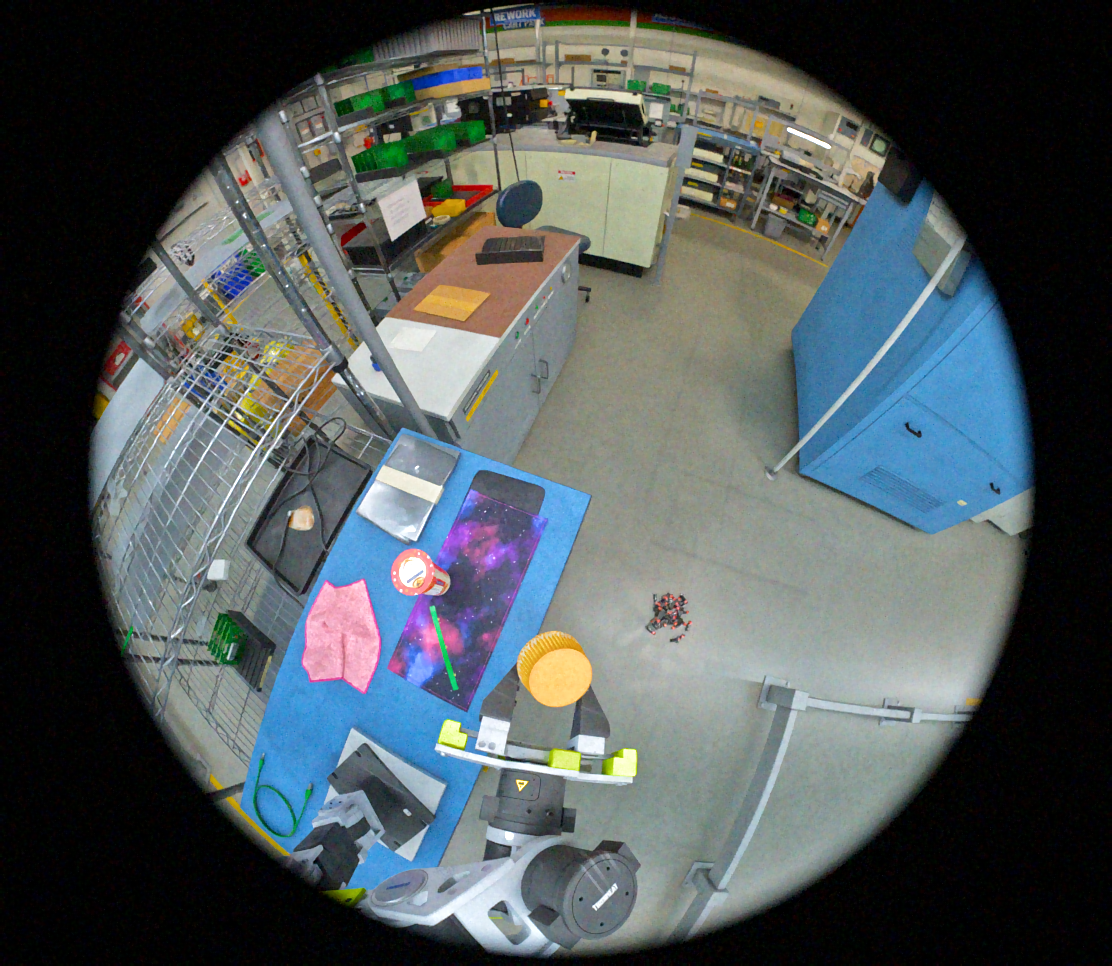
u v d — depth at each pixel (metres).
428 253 1.734
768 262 2.603
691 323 2.084
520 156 1.646
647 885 0.777
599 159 1.542
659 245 2.124
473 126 1.237
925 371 0.718
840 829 0.765
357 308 0.473
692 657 1.237
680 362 1.915
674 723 1.121
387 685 0.472
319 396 1.360
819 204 3.619
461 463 0.652
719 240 2.728
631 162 1.499
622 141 1.654
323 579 0.546
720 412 1.758
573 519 0.603
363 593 0.537
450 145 1.237
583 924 0.080
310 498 0.785
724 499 1.537
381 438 0.869
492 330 0.984
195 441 0.862
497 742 0.210
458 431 0.942
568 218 2.008
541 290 1.125
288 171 0.235
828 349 1.417
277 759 0.381
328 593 0.533
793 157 2.036
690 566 1.404
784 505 1.520
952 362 0.621
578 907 0.087
